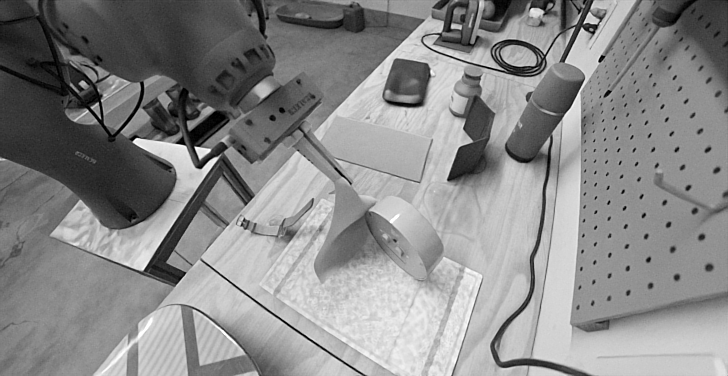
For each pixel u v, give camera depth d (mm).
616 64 391
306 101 302
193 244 1401
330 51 2665
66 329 1113
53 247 1383
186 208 638
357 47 2704
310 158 317
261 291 411
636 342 196
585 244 305
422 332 368
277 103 278
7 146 351
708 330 145
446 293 400
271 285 412
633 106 304
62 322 1132
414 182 536
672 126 221
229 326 379
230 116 2065
